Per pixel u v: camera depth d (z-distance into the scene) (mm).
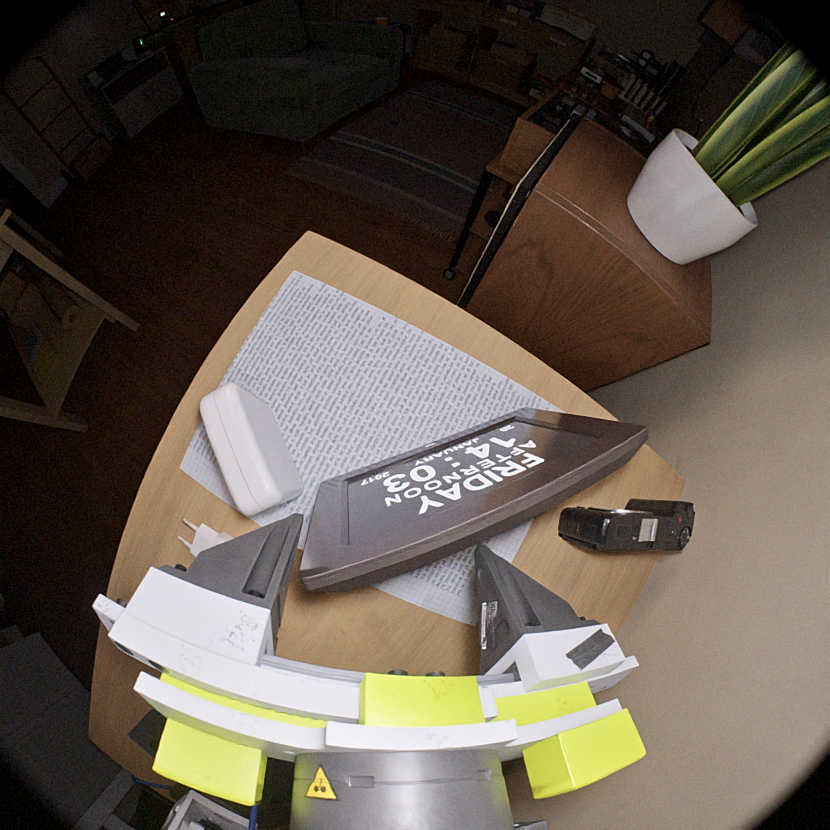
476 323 287
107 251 1064
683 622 199
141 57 659
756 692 74
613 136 335
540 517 268
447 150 1314
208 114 952
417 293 286
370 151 1267
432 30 1150
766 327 231
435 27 1116
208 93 793
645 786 87
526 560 262
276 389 261
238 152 1216
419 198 1238
